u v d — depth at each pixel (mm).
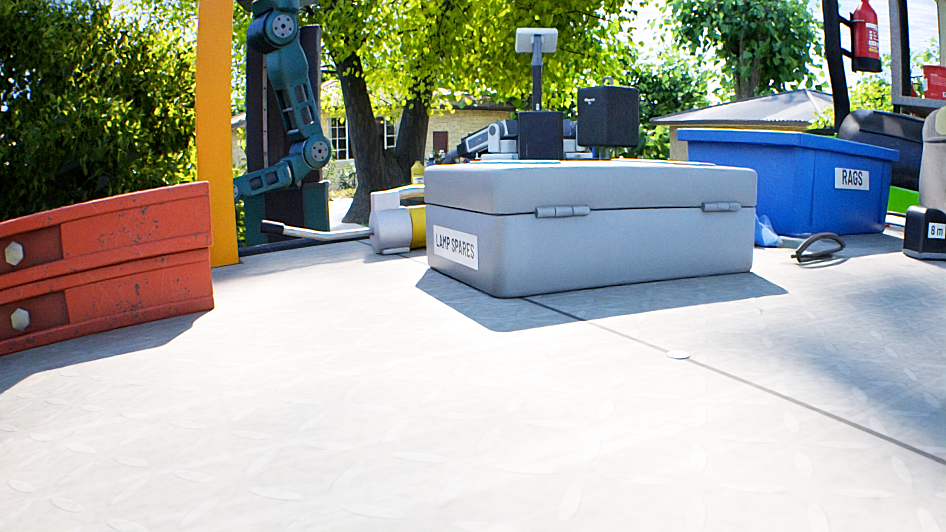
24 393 335
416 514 226
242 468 254
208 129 725
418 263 725
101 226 453
